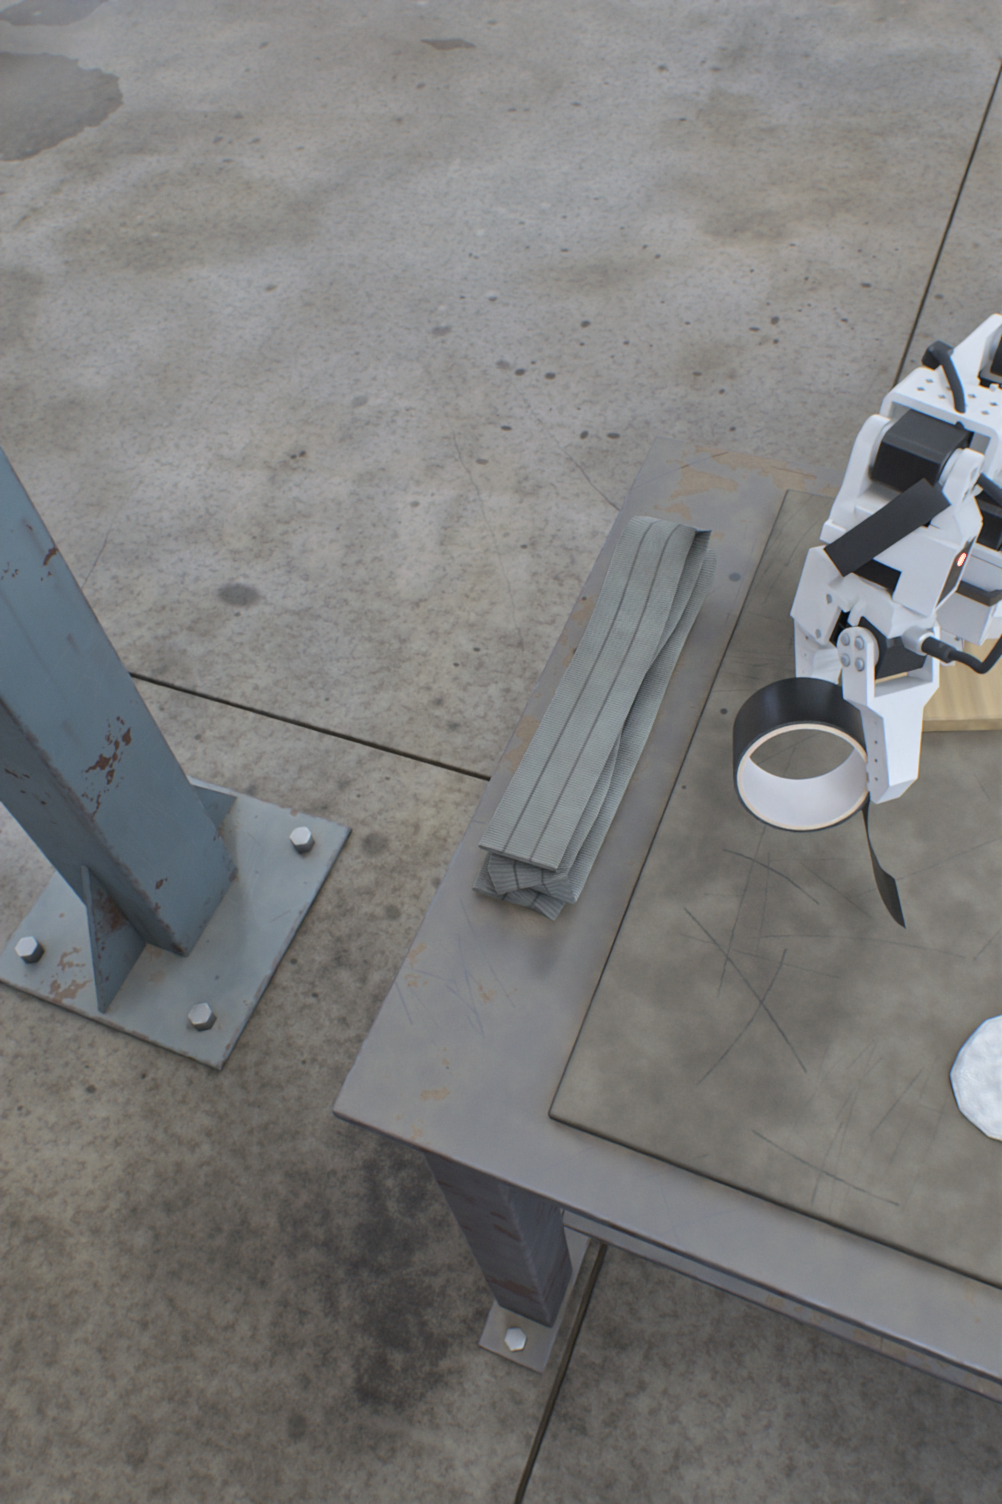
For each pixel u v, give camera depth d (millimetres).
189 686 1686
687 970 696
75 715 1106
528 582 1733
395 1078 685
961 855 720
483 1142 659
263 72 2727
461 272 2195
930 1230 602
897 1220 606
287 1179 1273
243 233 2347
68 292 2291
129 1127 1324
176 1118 1324
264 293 2222
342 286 2208
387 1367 1158
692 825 752
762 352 1975
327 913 1453
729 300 2064
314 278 2233
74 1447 1146
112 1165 1301
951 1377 947
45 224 2444
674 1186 635
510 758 806
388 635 1702
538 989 708
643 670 768
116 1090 1350
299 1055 1352
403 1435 1123
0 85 2827
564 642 859
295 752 1599
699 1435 1098
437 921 741
